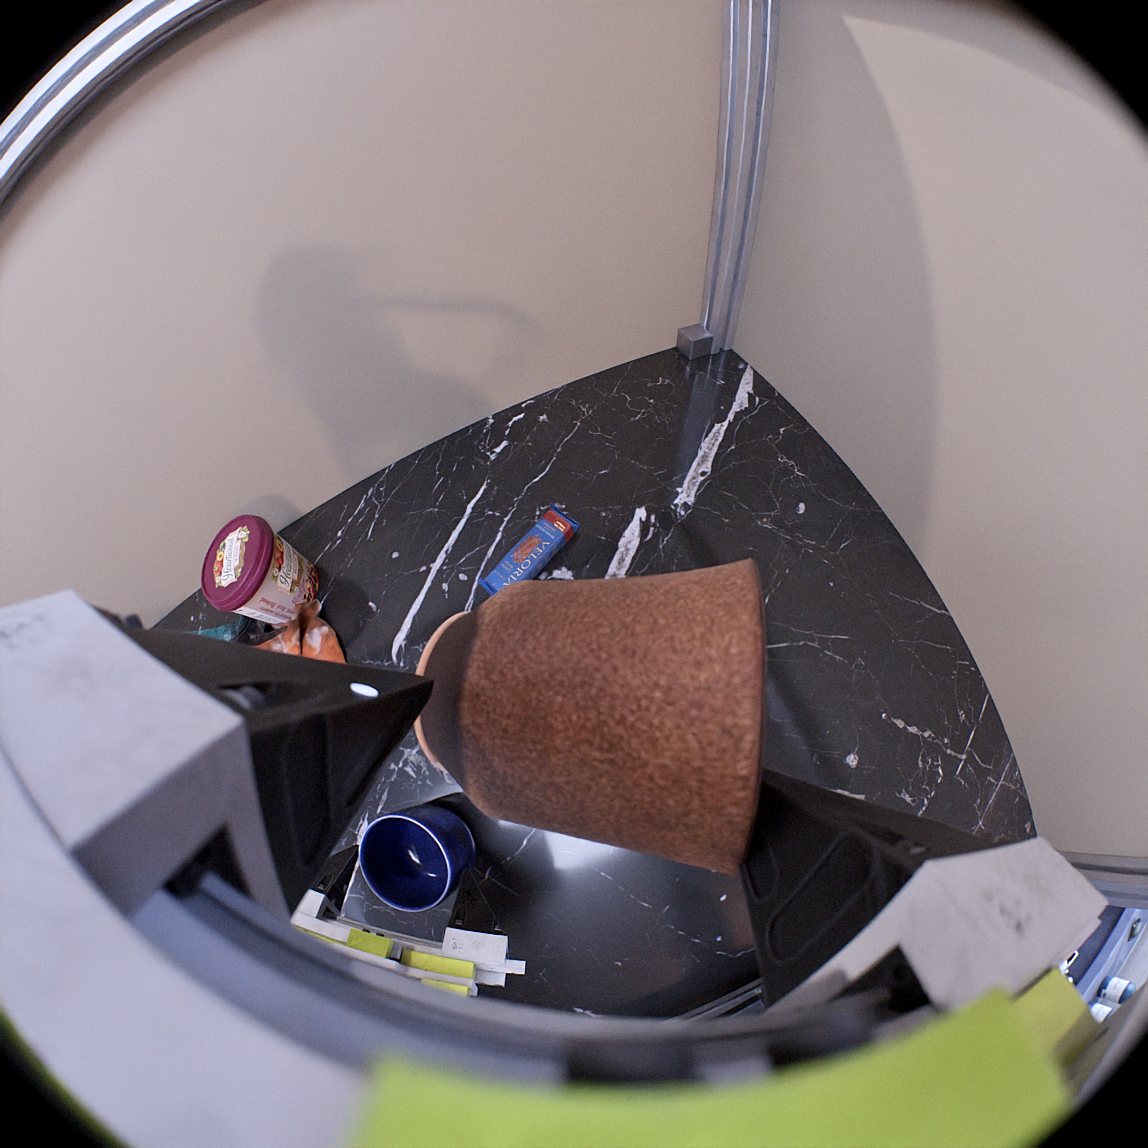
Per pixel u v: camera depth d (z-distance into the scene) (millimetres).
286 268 226
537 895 292
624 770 72
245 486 391
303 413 362
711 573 91
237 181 137
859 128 135
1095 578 138
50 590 266
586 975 254
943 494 291
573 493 440
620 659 79
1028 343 134
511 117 188
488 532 434
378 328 327
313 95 108
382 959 159
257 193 156
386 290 296
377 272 276
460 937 192
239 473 372
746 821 60
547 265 343
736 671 67
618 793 73
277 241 201
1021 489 197
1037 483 178
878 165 151
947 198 121
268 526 355
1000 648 264
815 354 372
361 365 353
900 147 120
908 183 141
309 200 186
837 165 184
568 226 308
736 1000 201
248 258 198
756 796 59
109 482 256
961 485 264
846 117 135
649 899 280
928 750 284
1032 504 190
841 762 300
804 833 51
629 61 152
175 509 347
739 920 259
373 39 85
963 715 287
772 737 321
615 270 375
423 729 107
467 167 220
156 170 83
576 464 454
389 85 127
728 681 67
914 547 358
